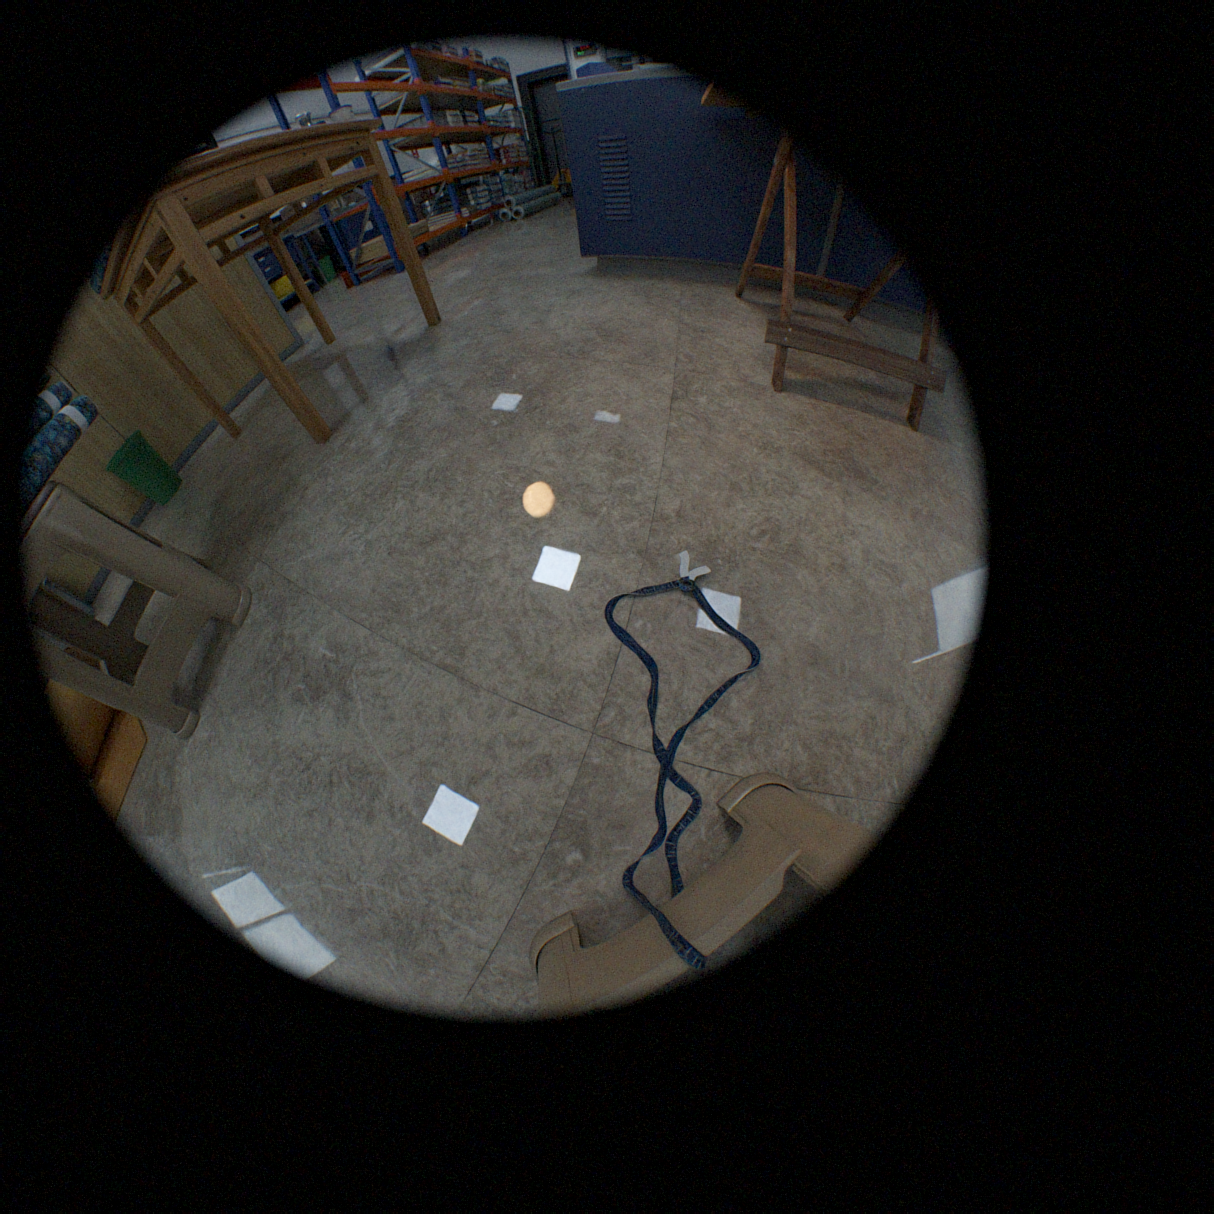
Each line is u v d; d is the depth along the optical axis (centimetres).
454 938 23.9
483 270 155.7
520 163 285.9
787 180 37.6
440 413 79.9
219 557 72.4
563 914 24.1
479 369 88.2
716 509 48.6
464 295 133.6
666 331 81.4
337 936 24.3
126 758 43.3
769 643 35.7
